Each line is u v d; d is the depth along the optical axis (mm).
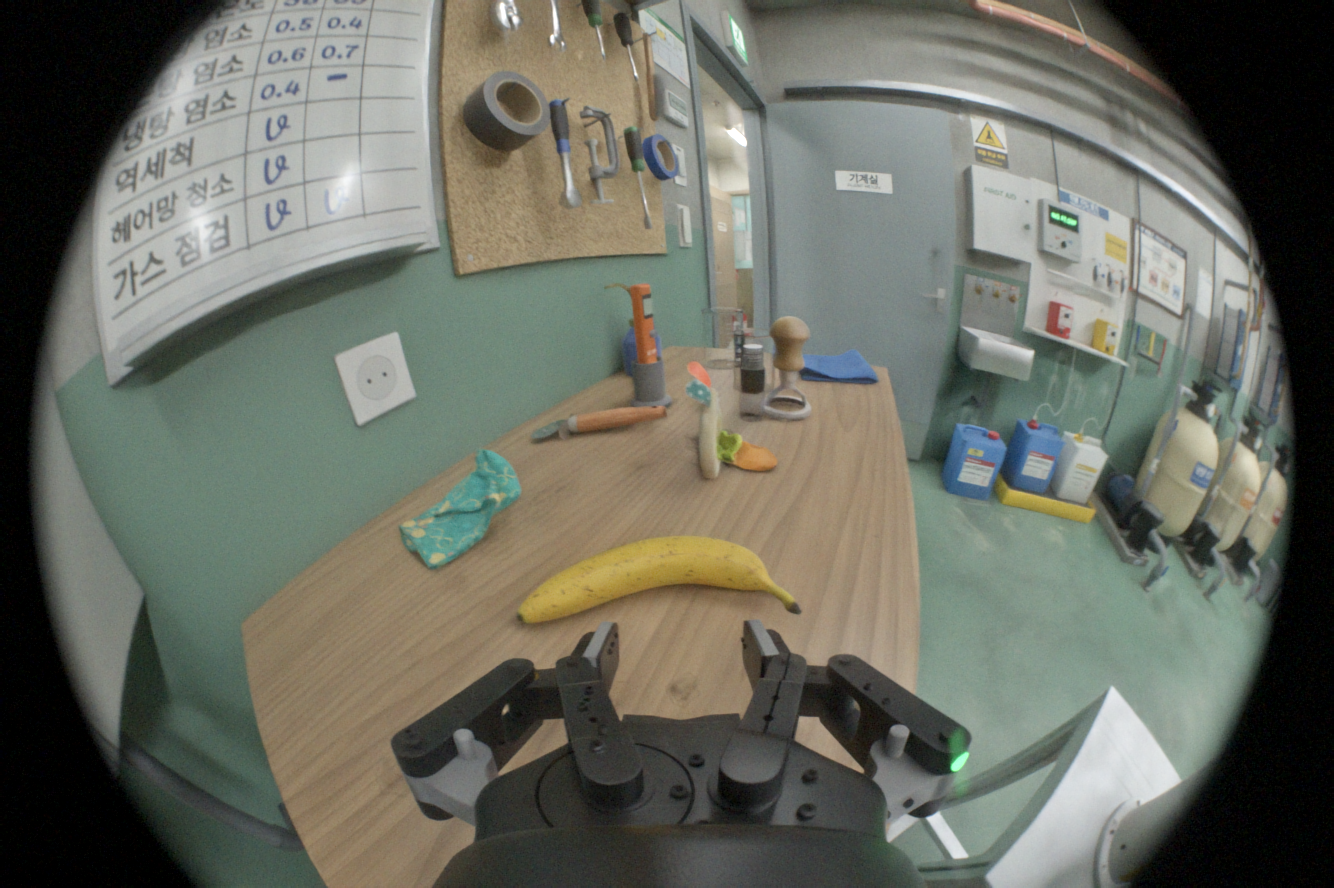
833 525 279
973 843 292
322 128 139
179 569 109
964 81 659
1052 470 1189
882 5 561
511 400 508
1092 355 972
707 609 224
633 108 528
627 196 603
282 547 231
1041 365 1230
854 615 201
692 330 1003
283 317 200
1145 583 556
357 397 295
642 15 422
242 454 185
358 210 225
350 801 86
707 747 64
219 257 109
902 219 1272
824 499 311
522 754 140
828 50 939
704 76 1521
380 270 284
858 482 327
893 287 1481
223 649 142
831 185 1359
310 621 198
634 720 77
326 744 112
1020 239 934
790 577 239
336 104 135
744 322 4971
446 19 158
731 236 3971
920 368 1603
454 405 422
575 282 566
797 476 347
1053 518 1196
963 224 1167
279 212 148
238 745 114
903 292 1465
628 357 660
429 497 367
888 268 1445
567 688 81
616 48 414
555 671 106
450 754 56
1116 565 765
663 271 803
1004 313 1252
